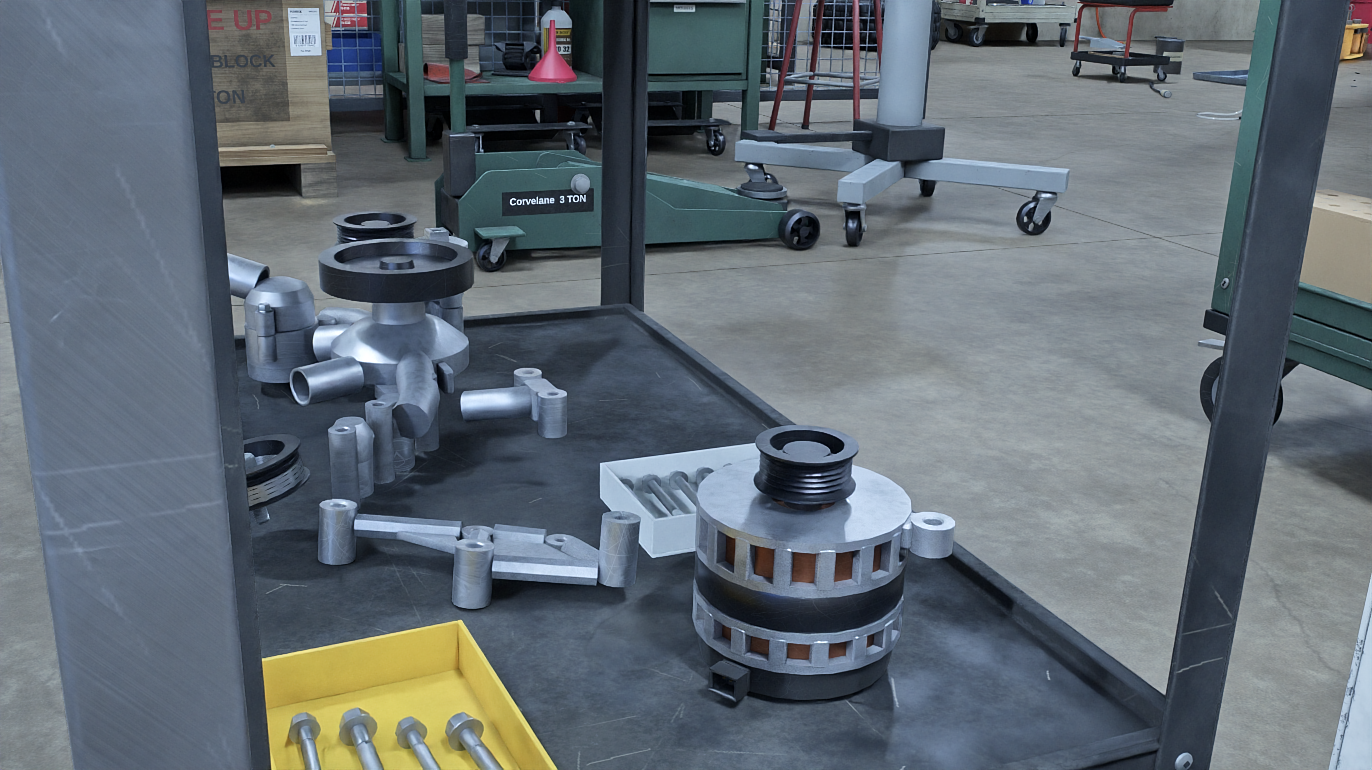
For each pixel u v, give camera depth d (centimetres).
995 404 206.5
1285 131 63.7
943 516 78.9
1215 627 72.9
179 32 21.9
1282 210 65.2
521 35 453.5
